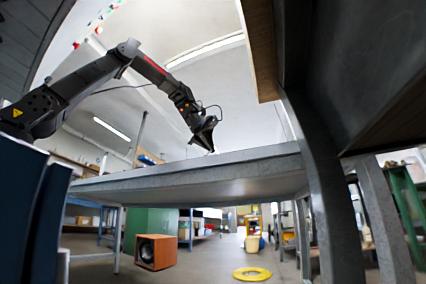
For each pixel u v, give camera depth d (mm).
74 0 152
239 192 610
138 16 1183
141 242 1481
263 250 2054
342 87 94
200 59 1693
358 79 72
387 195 143
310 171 157
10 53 199
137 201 1018
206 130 460
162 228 2041
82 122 3013
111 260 1386
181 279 1091
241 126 3246
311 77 146
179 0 1052
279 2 94
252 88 2201
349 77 81
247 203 815
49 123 163
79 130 3317
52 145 2675
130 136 3708
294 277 891
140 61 354
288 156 258
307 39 118
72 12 180
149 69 382
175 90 461
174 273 1234
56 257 61
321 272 116
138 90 2109
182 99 493
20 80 276
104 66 252
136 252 1439
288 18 102
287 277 922
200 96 2460
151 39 1475
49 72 439
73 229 2811
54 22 176
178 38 1482
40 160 64
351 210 106
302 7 89
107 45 1468
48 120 157
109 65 263
